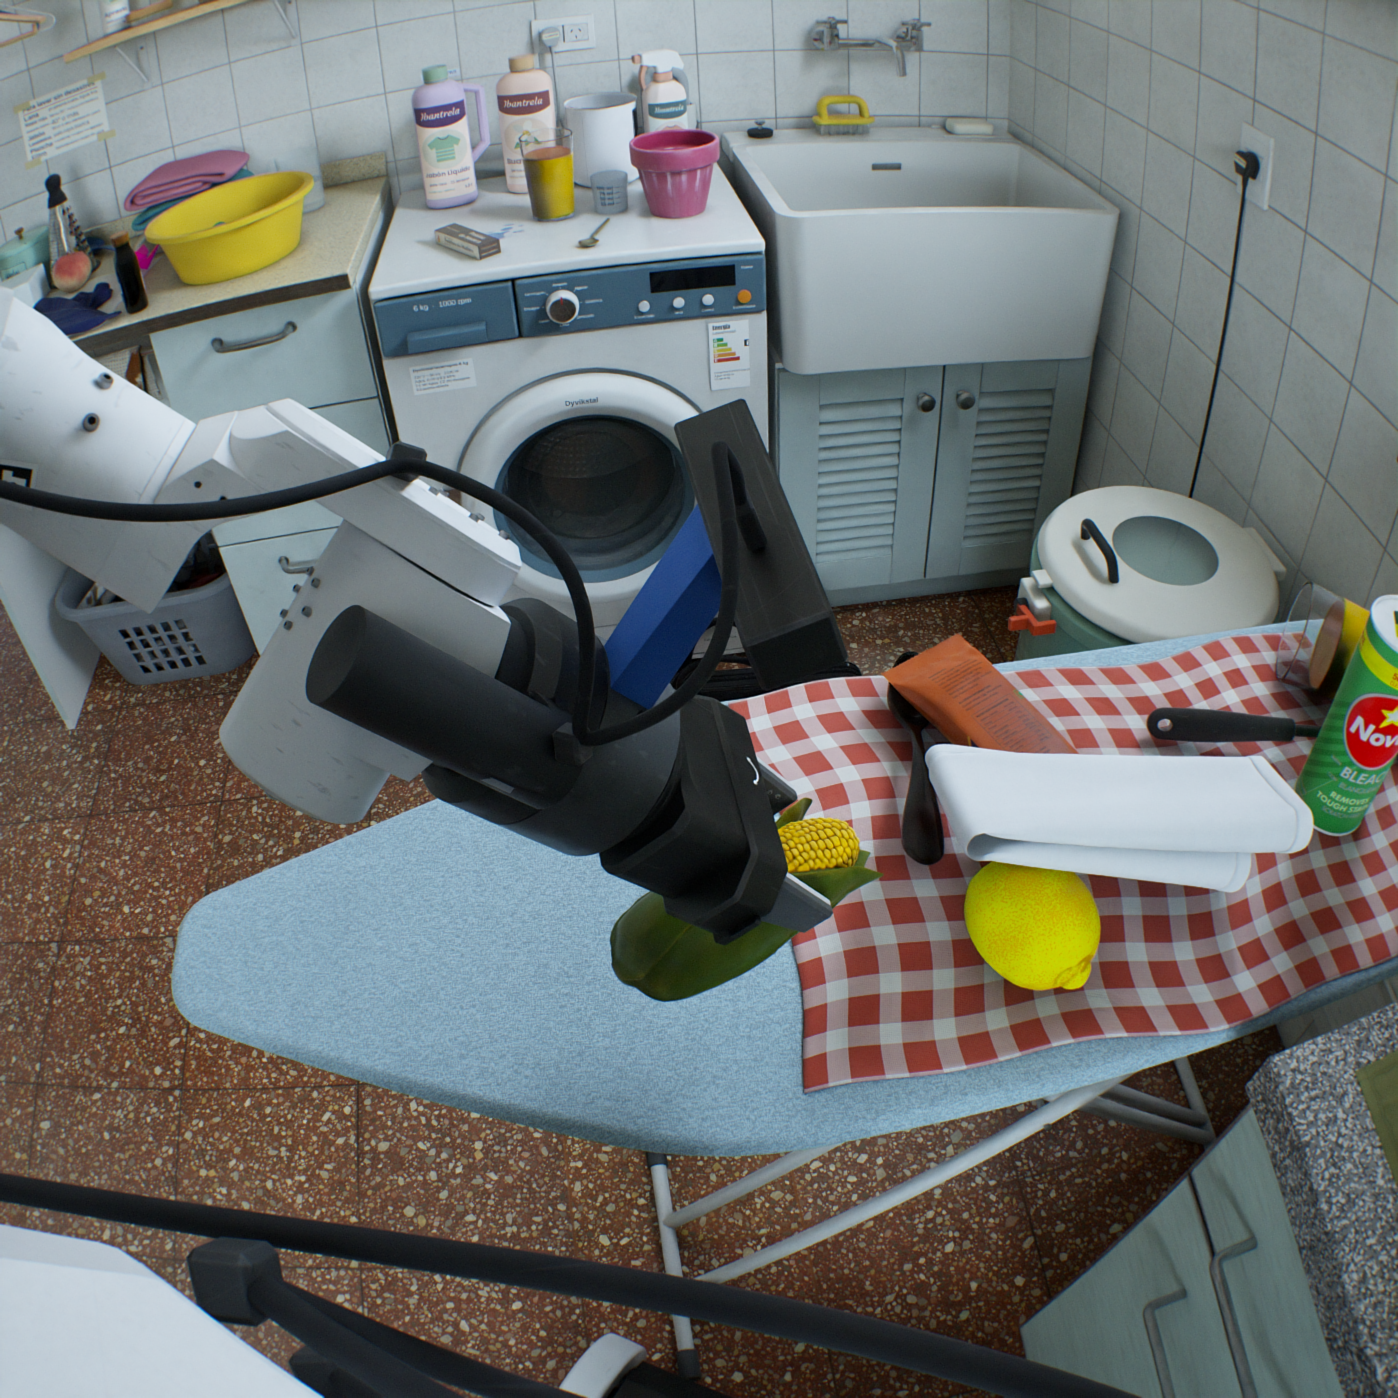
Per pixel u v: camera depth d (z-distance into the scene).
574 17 1.725
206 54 1.624
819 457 1.899
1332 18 0.881
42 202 1.737
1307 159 1.053
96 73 1.576
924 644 2.124
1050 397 1.873
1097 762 0.648
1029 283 1.652
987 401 1.864
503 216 1.689
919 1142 1.385
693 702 0.504
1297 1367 0.463
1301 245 1.135
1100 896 0.672
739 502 0.346
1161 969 0.626
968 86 1.908
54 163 1.686
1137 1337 0.722
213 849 1.820
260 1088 1.472
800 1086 0.593
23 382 0.282
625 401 1.649
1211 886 0.609
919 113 1.946
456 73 1.774
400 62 1.736
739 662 1.605
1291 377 1.245
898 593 2.219
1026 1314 1.170
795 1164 1.180
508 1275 0.115
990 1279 1.218
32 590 1.921
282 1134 1.416
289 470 0.327
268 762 0.358
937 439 1.911
